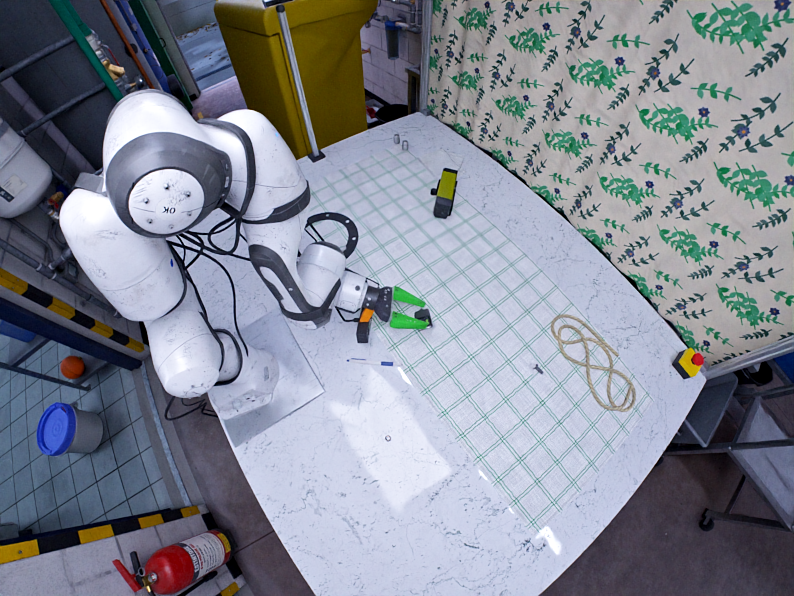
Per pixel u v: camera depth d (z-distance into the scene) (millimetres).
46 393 1387
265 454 667
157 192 198
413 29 1681
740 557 967
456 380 763
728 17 327
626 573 1028
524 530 585
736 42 342
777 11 263
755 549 971
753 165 436
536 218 1021
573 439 682
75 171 1457
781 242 442
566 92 737
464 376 767
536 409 723
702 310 711
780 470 789
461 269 916
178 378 378
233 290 572
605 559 1075
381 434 701
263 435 689
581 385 748
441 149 1171
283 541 570
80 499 1117
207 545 842
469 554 564
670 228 692
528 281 899
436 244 959
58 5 561
